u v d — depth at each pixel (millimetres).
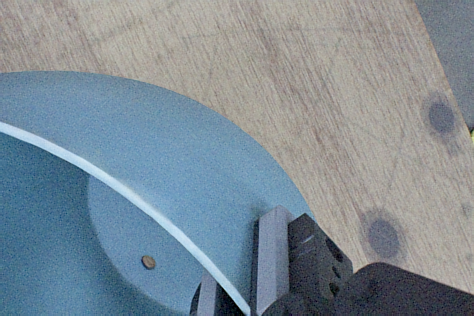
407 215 381
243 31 376
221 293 171
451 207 380
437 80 373
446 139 376
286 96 378
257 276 166
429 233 382
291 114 379
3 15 381
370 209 382
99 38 380
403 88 375
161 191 171
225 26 376
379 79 375
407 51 373
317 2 372
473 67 1154
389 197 381
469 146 376
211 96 380
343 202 382
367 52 374
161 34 378
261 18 375
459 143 376
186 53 379
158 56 379
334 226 384
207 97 380
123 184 167
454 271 383
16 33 382
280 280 161
